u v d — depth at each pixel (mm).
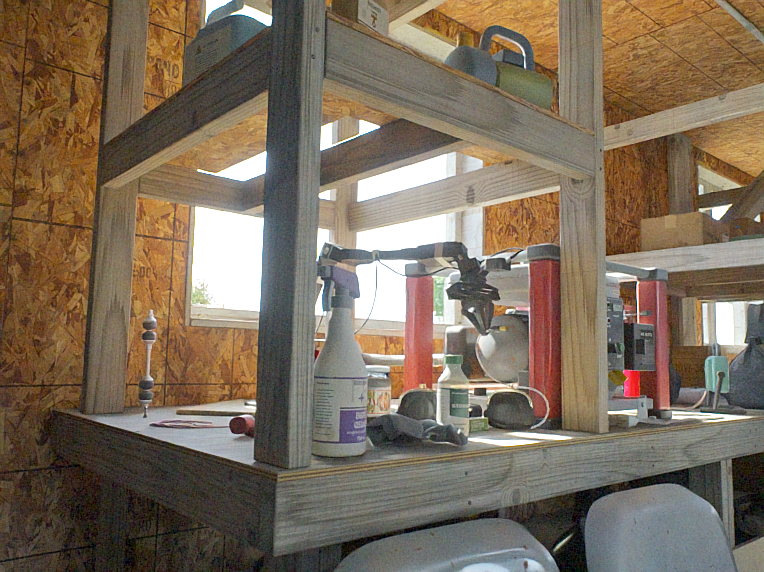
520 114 1181
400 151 1257
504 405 1336
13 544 1510
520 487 1099
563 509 2960
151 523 1723
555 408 1358
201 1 1919
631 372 2046
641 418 1622
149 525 1719
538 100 1336
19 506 1523
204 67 1305
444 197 1673
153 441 1085
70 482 1599
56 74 1641
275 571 897
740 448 1723
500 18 2662
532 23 2696
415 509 936
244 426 1104
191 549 1791
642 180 3679
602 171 1360
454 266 1617
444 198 1673
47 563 1554
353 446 923
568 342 1355
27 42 1602
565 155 1270
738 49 2882
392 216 1825
